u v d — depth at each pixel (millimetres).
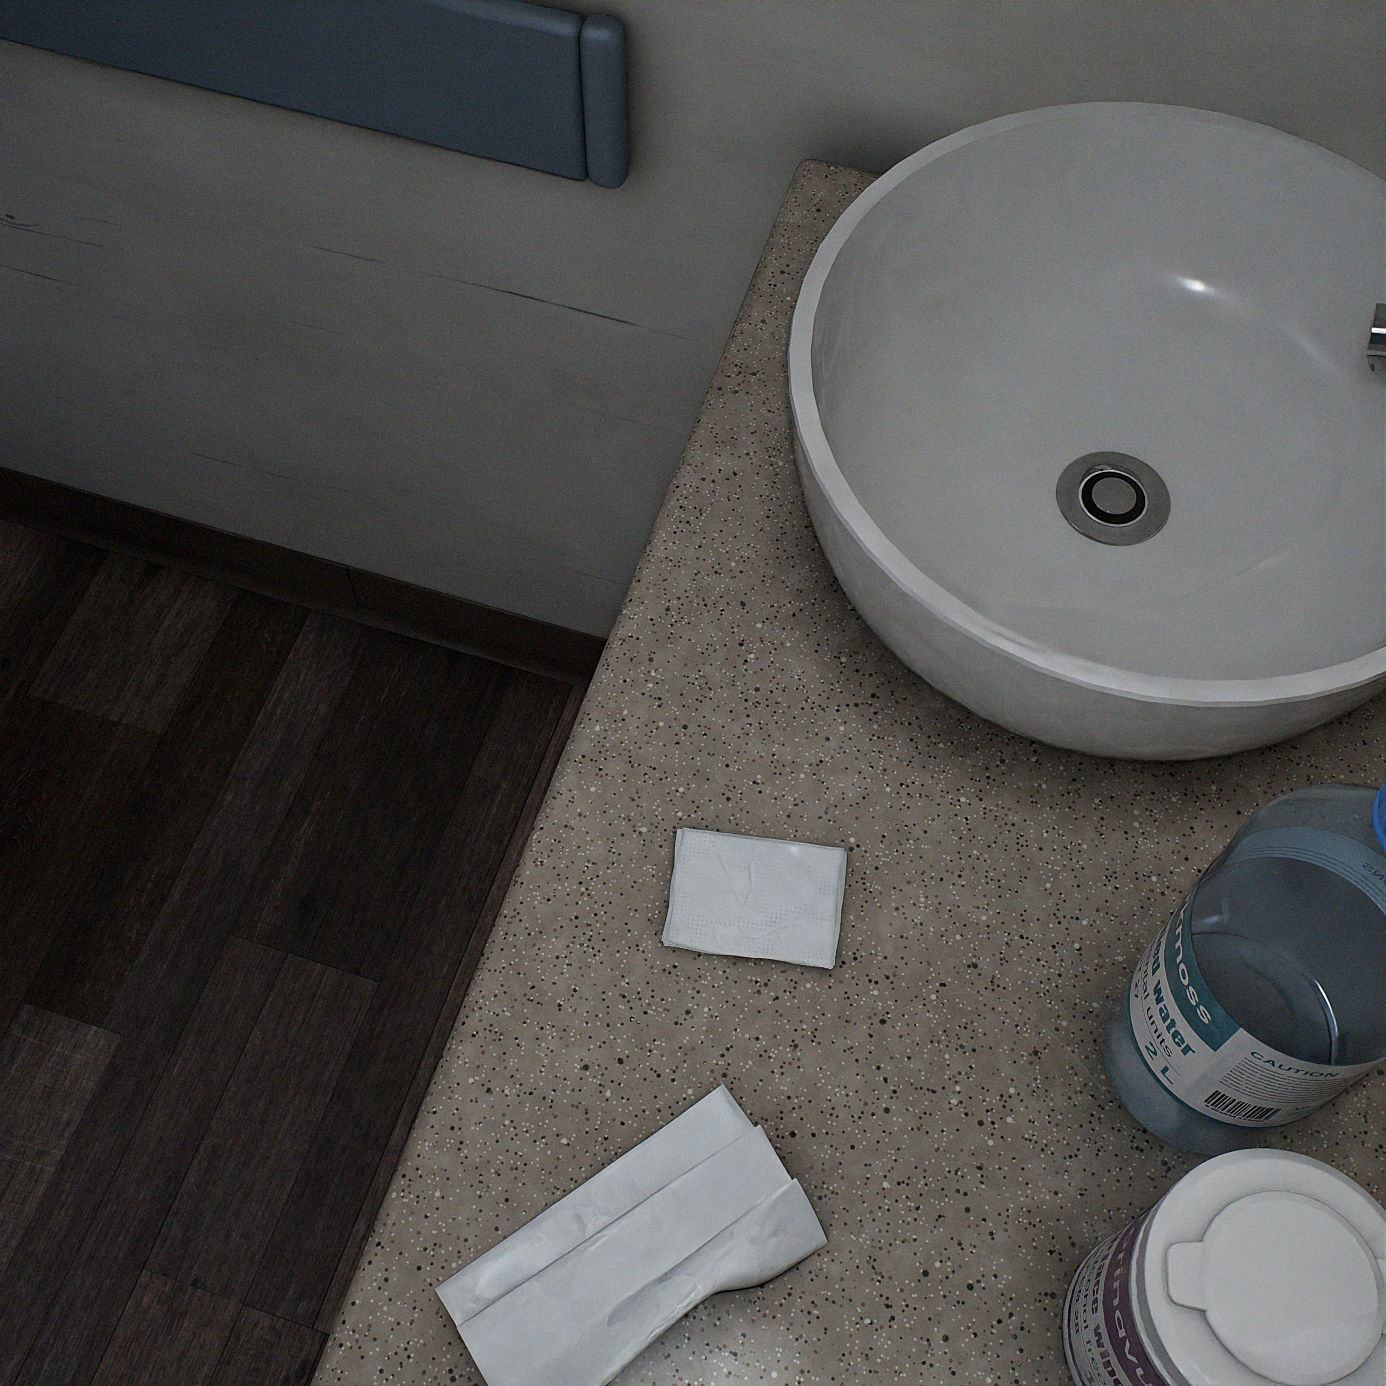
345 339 1530
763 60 1103
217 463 1807
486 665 1978
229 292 1524
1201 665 912
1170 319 1025
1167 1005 721
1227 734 811
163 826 1874
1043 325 1024
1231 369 1010
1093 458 981
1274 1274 622
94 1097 1728
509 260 1361
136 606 2011
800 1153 809
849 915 868
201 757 1916
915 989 849
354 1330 769
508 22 1109
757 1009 843
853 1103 821
